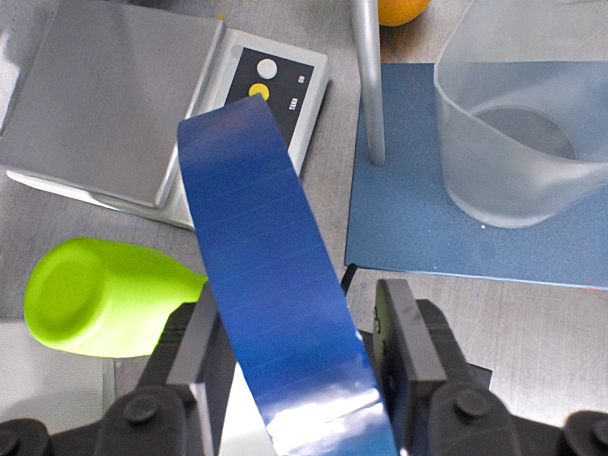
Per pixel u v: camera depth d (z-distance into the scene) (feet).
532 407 1.030
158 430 0.222
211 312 0.317
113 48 1.219
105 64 1.211
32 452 0.212
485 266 1.099
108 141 1.154
